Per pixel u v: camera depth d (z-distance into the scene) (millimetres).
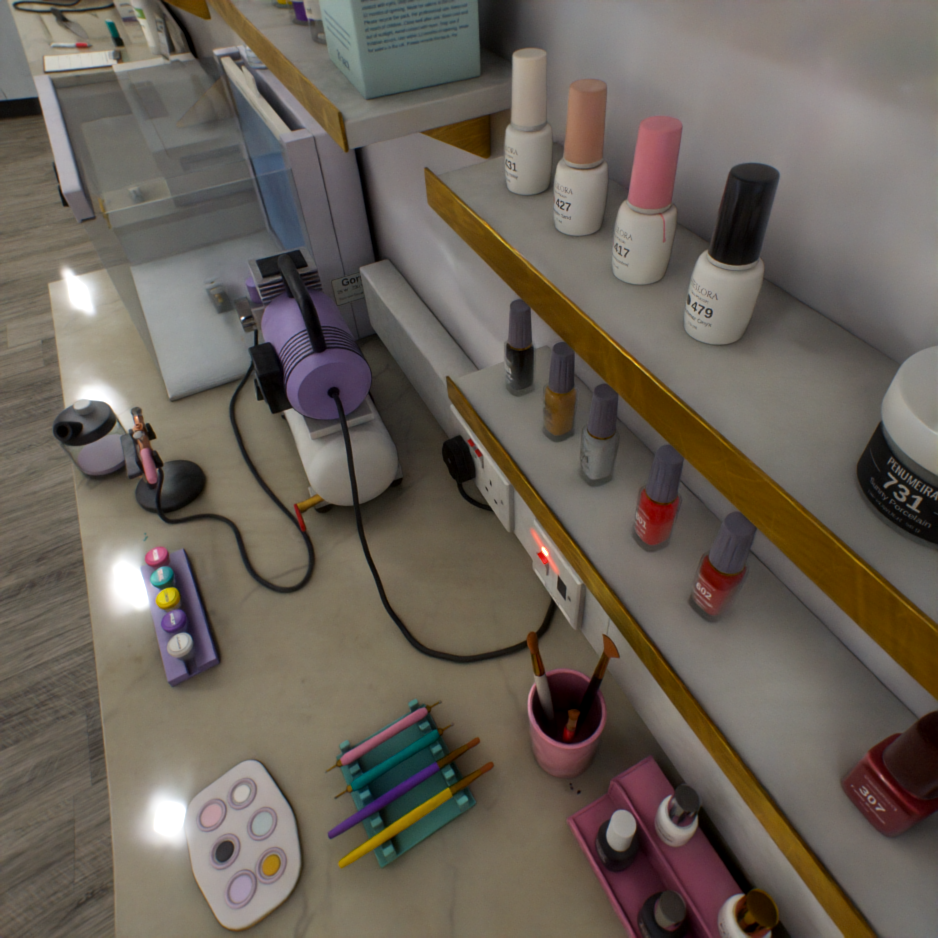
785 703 393
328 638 766
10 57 4151
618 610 437
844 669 406
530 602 784
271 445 984
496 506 777
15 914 1405
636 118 414
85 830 1484
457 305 823
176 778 671
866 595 236
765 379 310
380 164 897
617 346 322
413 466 942
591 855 593
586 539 478
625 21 394
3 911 1411
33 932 1382
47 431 2359
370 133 465
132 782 671
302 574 827
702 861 561
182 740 696
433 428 993
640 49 391
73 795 1533
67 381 1107
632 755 665
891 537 248
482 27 539
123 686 740
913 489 235
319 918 587
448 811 634
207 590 818
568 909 582
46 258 3172
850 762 371
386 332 1002
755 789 360
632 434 548
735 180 280
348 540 858
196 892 606
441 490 909
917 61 266
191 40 2350
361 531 758
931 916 329
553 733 664
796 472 271
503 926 577
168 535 879
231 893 597
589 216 397
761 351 324
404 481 923
